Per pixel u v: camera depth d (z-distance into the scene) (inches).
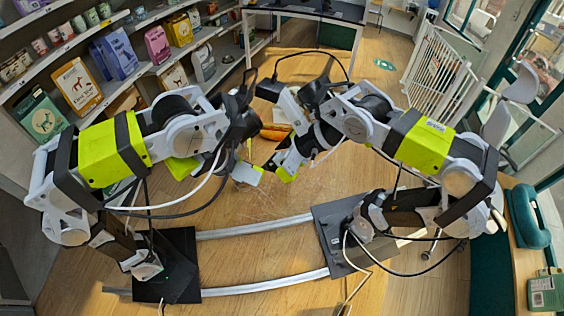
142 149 6.74
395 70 105.66
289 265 17.69
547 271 17.43
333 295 15.74
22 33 16.11
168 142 7.24
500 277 26.32
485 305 26.36
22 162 23.34
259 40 109.08
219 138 9.58
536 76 13.67
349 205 20.63
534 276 19.90
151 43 46.60
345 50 116.79
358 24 60.22
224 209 21.12
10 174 20.26
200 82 80.76
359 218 14.27
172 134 7.15
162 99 8.14
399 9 127.89
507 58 48.66
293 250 18.65
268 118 29.91
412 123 8.52
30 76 17.44
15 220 36.80
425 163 7.80
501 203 31.22
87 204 5.35
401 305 35.95
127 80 41.49
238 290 15.42
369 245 17.52
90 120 33.48
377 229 13.40
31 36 18.28
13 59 13.79
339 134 12.13
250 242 19.03
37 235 36.68
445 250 43.66
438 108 52.16
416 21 137.36
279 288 16.25
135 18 45.19
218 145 9.23
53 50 22.49
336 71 98.39
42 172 4.29
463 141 7.30
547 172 27.66
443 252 43.38
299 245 18.98
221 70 86.68
